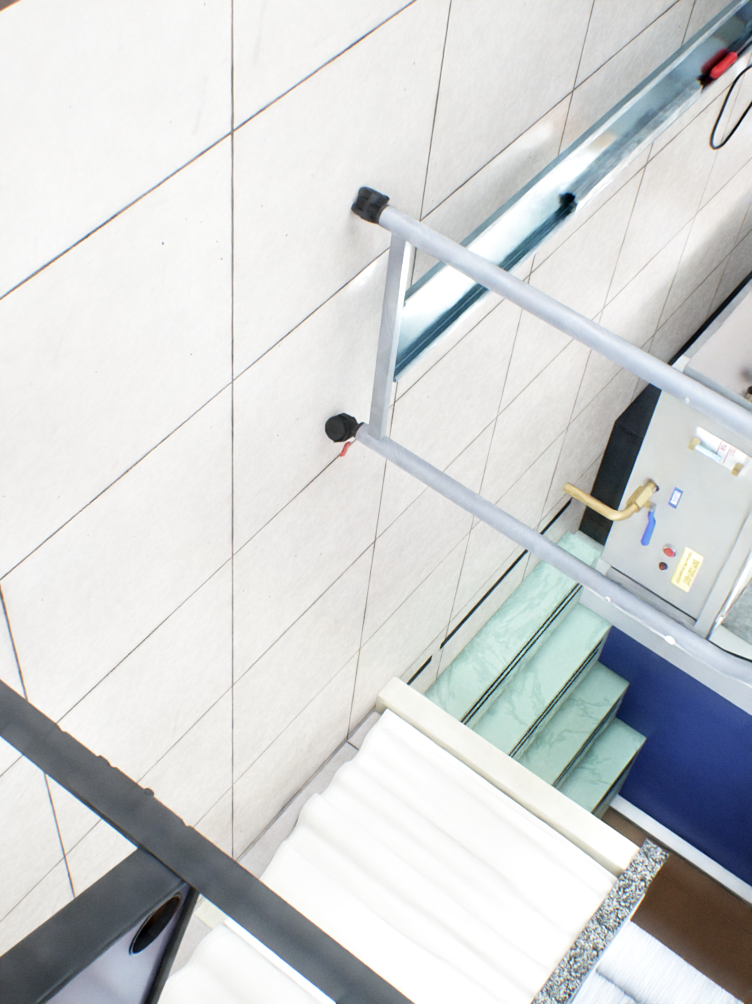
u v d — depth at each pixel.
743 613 5.106
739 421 2.112
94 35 1.612
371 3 2.066
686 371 2.168
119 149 1.767
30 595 2.209
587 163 2.887
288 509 2.892
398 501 3.449
